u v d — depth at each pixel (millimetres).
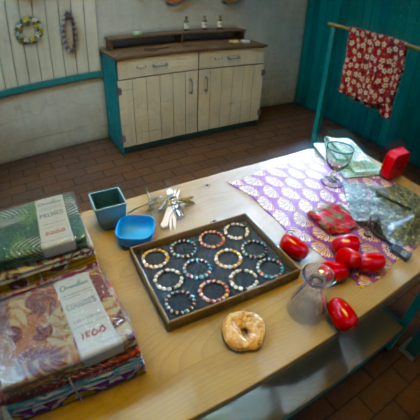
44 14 2335
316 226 989
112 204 980
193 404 570
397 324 1384
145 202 1057
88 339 539
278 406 1107
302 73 3996
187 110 3049
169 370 623
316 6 3445
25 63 2472
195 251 867
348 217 1008
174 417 548
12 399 475
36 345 519
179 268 829
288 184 1168
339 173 1245
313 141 2863
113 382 583
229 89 3152
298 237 947
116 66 2515
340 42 3362
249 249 891
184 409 561
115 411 549
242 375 620
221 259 858
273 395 1142
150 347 662
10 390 464
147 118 2888
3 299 679
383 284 810
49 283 729
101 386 566
